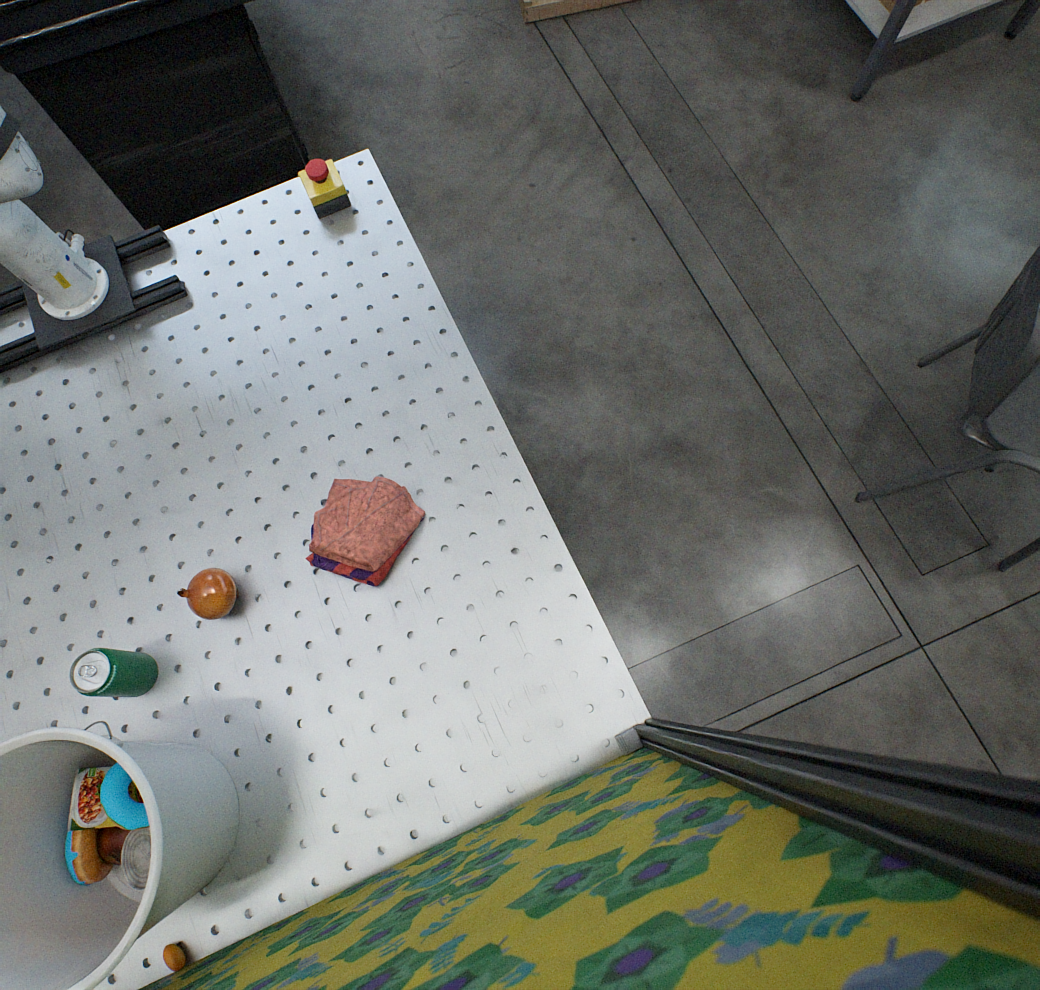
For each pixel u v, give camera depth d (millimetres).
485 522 1043
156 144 1966
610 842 502
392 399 1115
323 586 1028
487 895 516
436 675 979
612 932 331
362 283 1186
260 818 947
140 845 837
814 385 2019
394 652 992
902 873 256
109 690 897
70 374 1167
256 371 1146
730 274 2149
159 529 1072
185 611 1030
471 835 854
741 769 476
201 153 2049
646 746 885
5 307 1202
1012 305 1329
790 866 310
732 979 238
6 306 1203
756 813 409
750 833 379
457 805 926
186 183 2119
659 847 433
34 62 1624
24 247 1015
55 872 857
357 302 1175
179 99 1877
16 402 1157
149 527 1074
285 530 1059
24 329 1201
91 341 1184
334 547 972
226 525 1067
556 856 537
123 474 1104
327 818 931
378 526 979
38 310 1167
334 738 962
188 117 1933
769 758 397
